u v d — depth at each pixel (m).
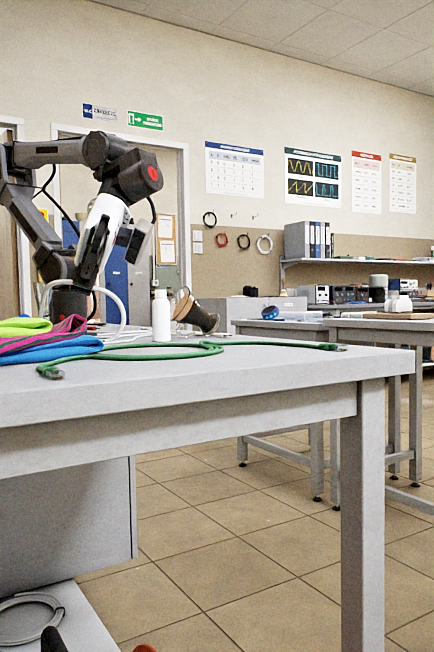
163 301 0.845
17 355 0.571
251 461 2.753
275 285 4.787
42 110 3.677
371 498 0.655
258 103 4.609
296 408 0.597
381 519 0.666
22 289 3.691
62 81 3.739
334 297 4.562
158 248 7.351
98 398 0.442
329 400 0.622
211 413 0.539
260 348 0.711
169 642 1.313
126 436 0.492
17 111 3.592
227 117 4.452
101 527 1.296
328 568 1.655
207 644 1.302
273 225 4.748
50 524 1.231
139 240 0.875
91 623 1.095
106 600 1.502
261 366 0.529
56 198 3.739
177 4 3.881
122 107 3.974
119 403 0.452
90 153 0.922
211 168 4.387
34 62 3.636
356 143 5.232
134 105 4.023
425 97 5.733
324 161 5.020
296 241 4.615
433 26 4.269
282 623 1.381
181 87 4.220
